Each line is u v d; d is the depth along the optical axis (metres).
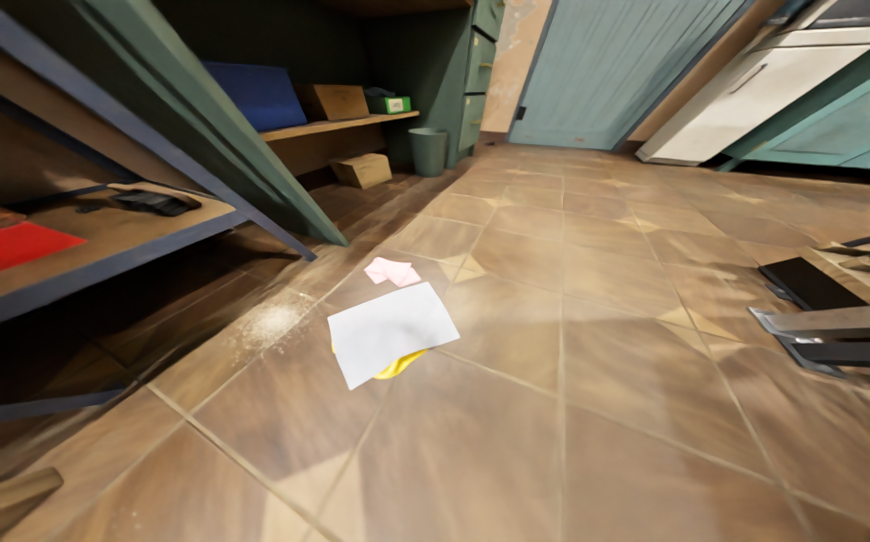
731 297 0.424
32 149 0.336
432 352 0.333
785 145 0.897
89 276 0.221
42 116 0.332
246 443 0.246
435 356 0.328
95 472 0.227
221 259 0.511
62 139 0.344
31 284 0.194
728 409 0.275
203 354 0.328
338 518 0.204
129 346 0.338
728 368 0.315
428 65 0.720
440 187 0.892
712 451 0.243
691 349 0.339
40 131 0.326
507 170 1.083
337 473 0.228
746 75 0.793
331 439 0.250
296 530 0.198
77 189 0.374
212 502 0.211
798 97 0.874
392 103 0.741
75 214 0.321
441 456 0.238
